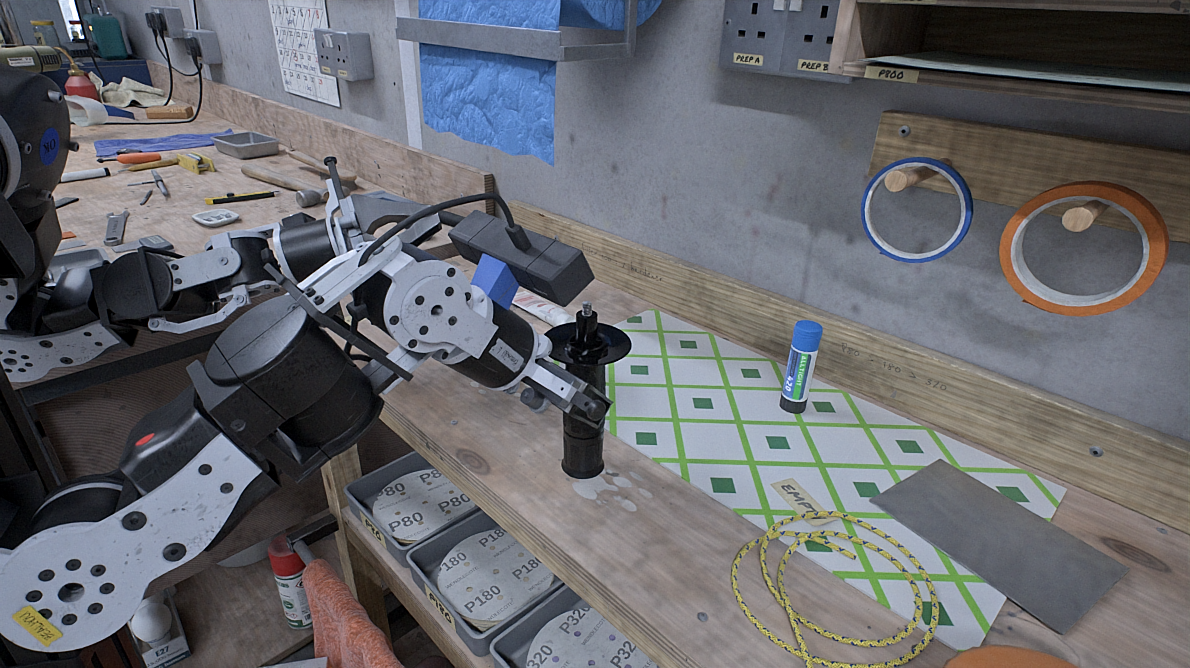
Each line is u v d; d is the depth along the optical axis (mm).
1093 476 557
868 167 633
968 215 520
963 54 502
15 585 292
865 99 615
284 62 1540
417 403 657
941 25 528
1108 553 502
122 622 316
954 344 626
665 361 738
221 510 330
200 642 1232
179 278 602
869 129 621
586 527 512
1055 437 569
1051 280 552
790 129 679
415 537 907
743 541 503
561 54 586
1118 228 491
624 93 825
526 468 573
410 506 960
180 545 324
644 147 829
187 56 2079
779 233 727
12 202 492
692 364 733
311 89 1479
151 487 318
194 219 1110
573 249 403
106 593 311
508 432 618
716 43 710
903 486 557
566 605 815
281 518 1111
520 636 765
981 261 586
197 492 324
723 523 520
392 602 1343
